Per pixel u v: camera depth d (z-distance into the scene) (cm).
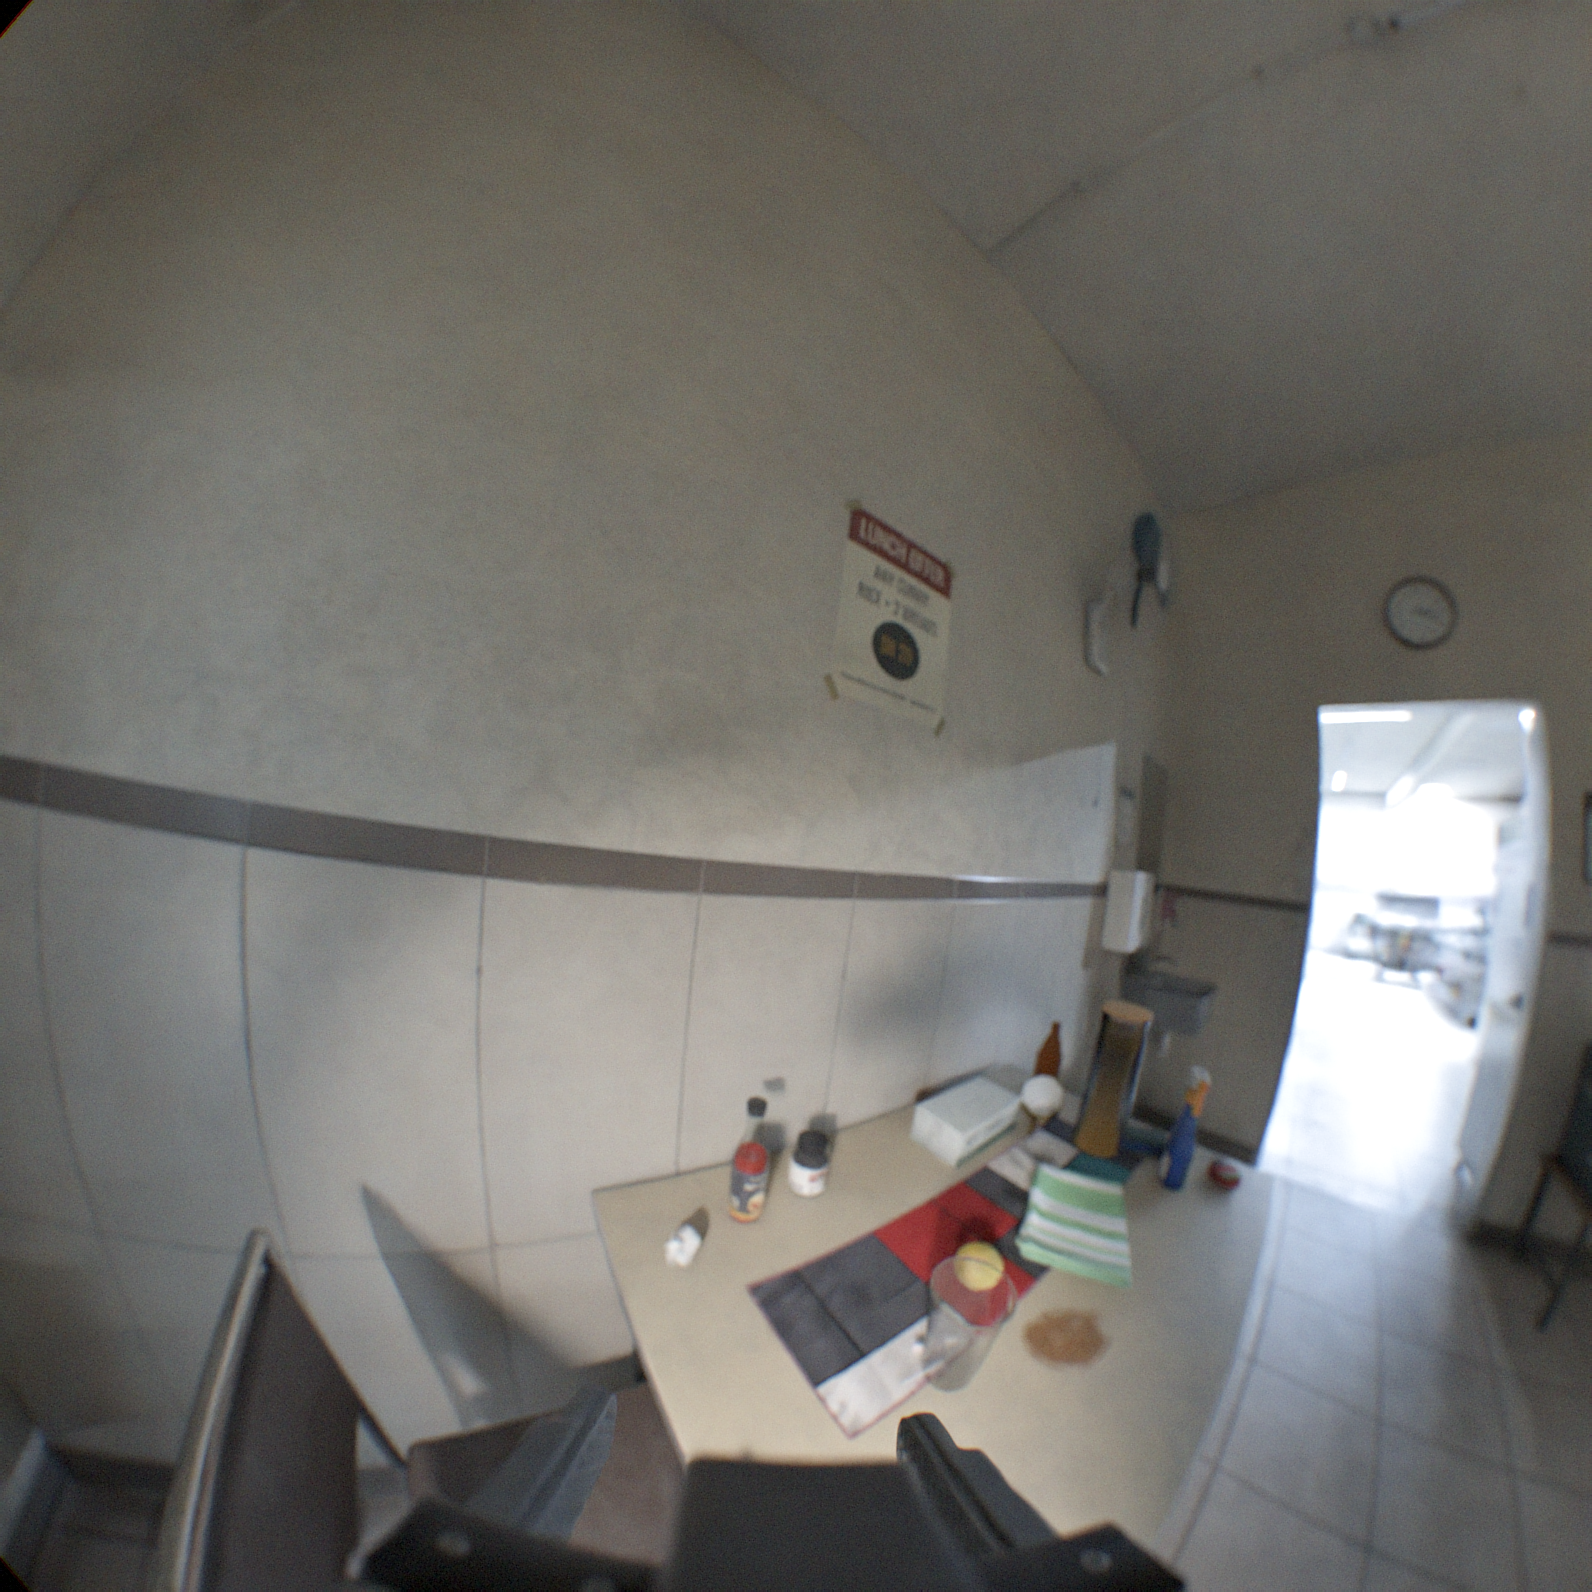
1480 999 236.3
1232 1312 34.6
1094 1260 48.0
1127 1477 19.5
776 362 70.9
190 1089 27.2
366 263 32.3
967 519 102.1
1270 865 170.1
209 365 23.6
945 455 97.7
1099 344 136.0
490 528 48.7
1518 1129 59.2
